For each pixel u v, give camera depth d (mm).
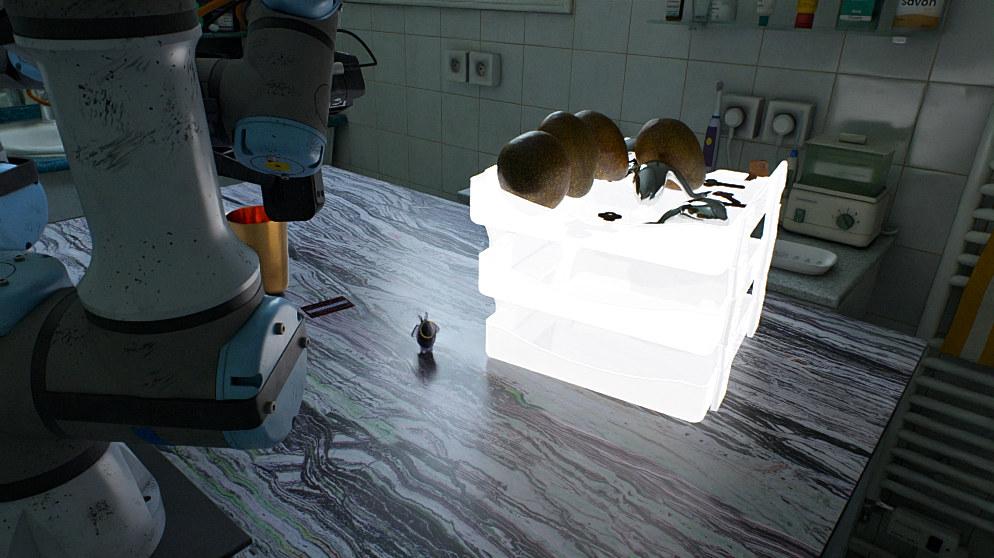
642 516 542
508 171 615
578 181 718
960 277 1153
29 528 392
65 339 348
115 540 420
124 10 264
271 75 449
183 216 316
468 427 646
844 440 641
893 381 741
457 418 659
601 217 680
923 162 1197
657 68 1475
